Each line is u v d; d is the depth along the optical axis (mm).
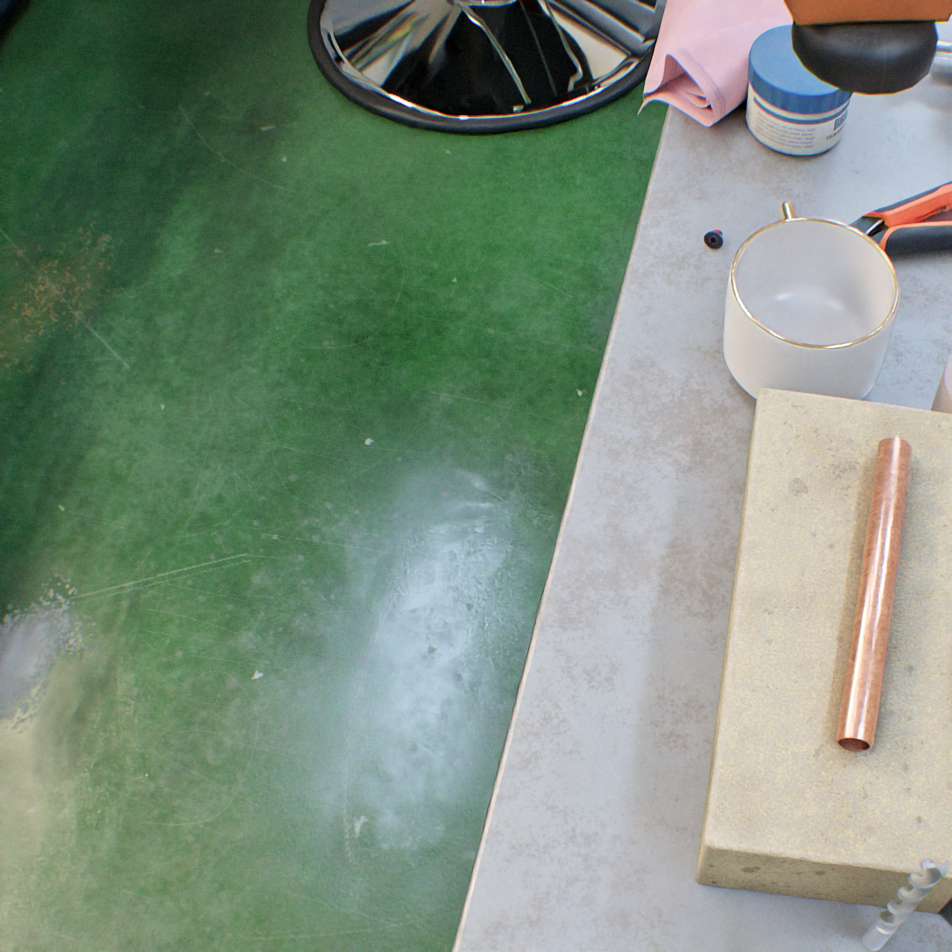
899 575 626
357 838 1539
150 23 2132
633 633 689
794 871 591
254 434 1767
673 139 828
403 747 1583
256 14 2124
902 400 743
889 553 614
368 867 1524
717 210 802
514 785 658
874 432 658
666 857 641
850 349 679
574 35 2006
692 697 674
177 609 1665
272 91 2039
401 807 1553
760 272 743
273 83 2047
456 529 1699
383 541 1695
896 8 578
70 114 2046
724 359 756
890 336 702
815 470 650
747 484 658
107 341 1843
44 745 1595
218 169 1971
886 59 588
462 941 627
